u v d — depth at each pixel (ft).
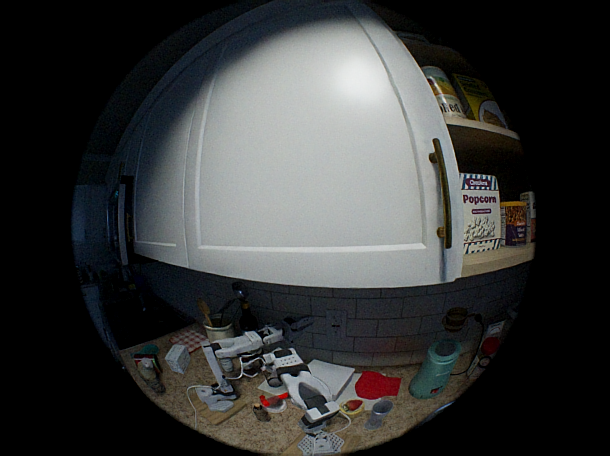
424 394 0.883
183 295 3.114
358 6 0.621
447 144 0.675
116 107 2.368
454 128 0.748
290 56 0.928
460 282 1.399
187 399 0.947
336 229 0.881
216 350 1.162
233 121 1.106
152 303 3.366
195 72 1.401
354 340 1.871
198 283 2.832
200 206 1.237
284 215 0.978
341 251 0.850
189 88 1.406
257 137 1.029
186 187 1.272
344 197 0.860
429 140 0.661
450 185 0.639
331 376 1.499
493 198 0.743
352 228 0.852
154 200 1.601
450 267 0.649
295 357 1.017
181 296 3.150
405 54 0.617
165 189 1.477
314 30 0.840
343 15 0.724
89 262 3.768
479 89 0.622
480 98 0.651
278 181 0.984
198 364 1.741
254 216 1.049
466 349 1.240
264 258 1.004
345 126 0.837
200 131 1.216
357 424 0.842
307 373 0.904
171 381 1.175
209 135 1.202
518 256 0.469
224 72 1.176
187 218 1.271
